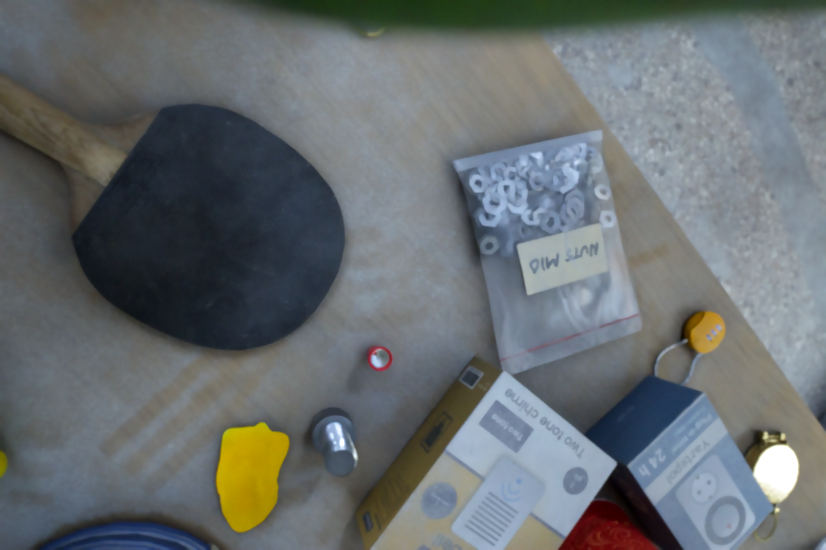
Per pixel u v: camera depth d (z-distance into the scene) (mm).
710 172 1381
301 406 349
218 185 318
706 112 1369
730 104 1390
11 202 299
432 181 367
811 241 1490
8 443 304
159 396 325
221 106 327
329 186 340
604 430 397
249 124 321
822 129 1484
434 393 374
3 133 296
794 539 477
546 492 341
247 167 323
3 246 299
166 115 306
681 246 427
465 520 326
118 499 321
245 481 338
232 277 324
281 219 331
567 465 344
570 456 344
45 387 308
